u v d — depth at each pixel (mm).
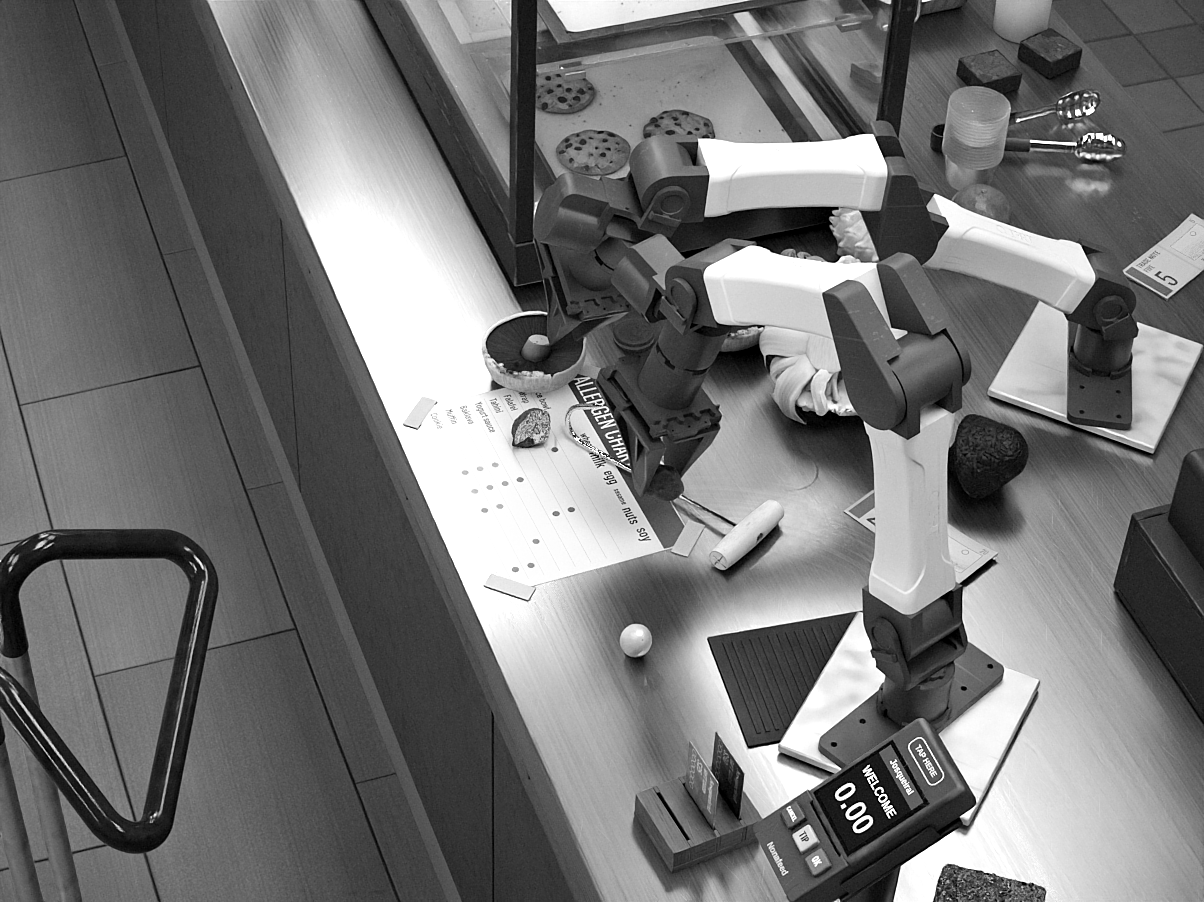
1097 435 2548
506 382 2534
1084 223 2815
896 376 1983
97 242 4179
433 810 3084
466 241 2752
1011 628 2342
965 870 2115
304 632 3534
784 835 1912
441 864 3166
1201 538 2248
